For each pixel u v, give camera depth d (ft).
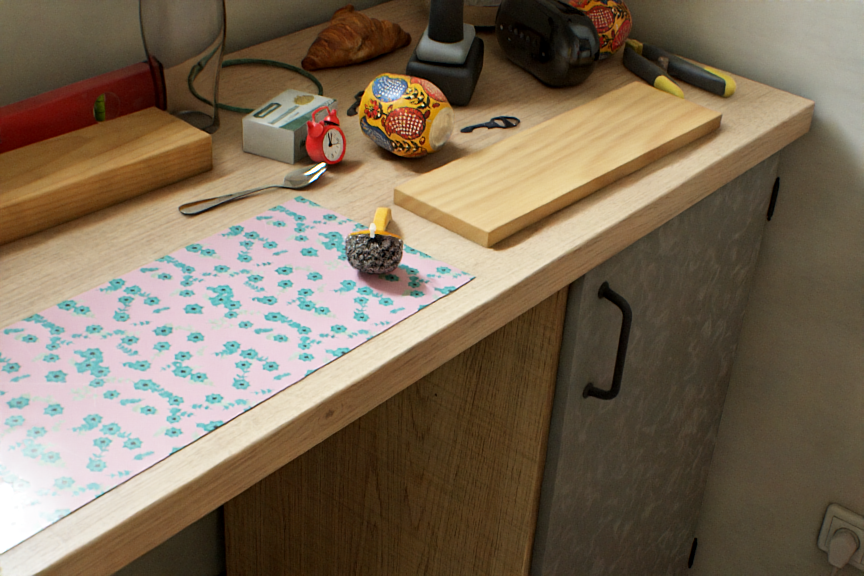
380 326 3.669
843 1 5.164
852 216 5.522
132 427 3.205
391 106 4.391
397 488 5.460
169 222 4.049
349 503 5.704
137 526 2.977
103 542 2.906
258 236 4.019
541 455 4.893
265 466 3.281
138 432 3.191
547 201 4.260
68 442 3.137
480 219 4.117
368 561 5.797
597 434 5.066
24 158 4.037
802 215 5.661
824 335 5.842
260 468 3.268
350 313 3.710
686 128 4.834
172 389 3.345
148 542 3.032
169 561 6.287
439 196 4.219
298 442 3.354
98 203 4.049
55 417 3.210
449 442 5.145
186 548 6.353
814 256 5.709
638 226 4.452
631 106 4.955
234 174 4.347
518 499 5.042
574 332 4.566
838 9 5.190
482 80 5.188
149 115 4.365
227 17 5.175
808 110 5.286
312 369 3.471
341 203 4.248
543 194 4.296
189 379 3.386
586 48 5.055
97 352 3.448
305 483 5.839
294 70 5.077
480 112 4.934
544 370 4.678
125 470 3.072
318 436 3.416
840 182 5.491
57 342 3.469
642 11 5.718
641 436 5.448
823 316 5.805
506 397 4.851
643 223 4.474
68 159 4.057
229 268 3.851
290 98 4.586
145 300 3.671
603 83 5.273
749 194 5.323
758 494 6.438
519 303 3.998
